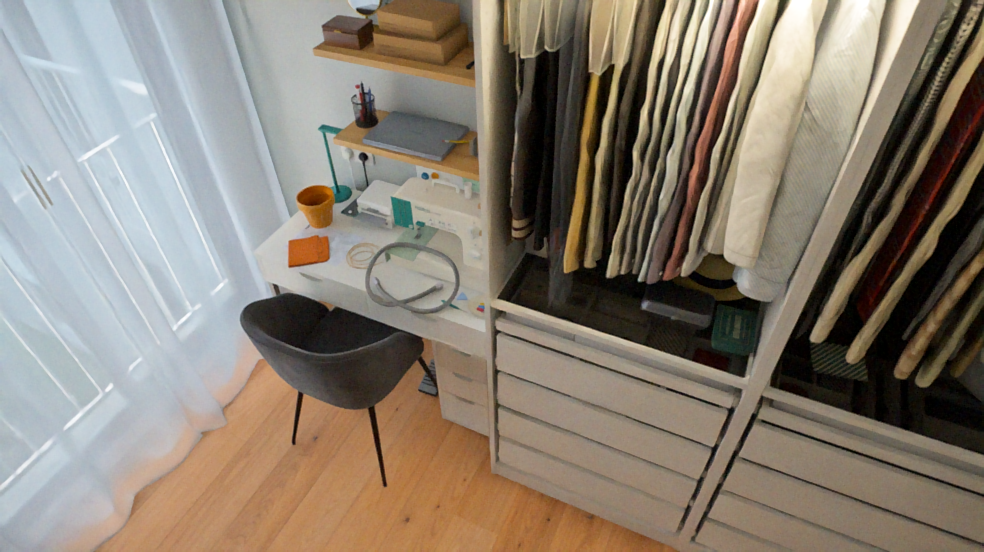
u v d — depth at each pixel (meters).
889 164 1.248
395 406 2.678
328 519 2.313
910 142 1.115
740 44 1.142
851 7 1.015
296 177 2.725
